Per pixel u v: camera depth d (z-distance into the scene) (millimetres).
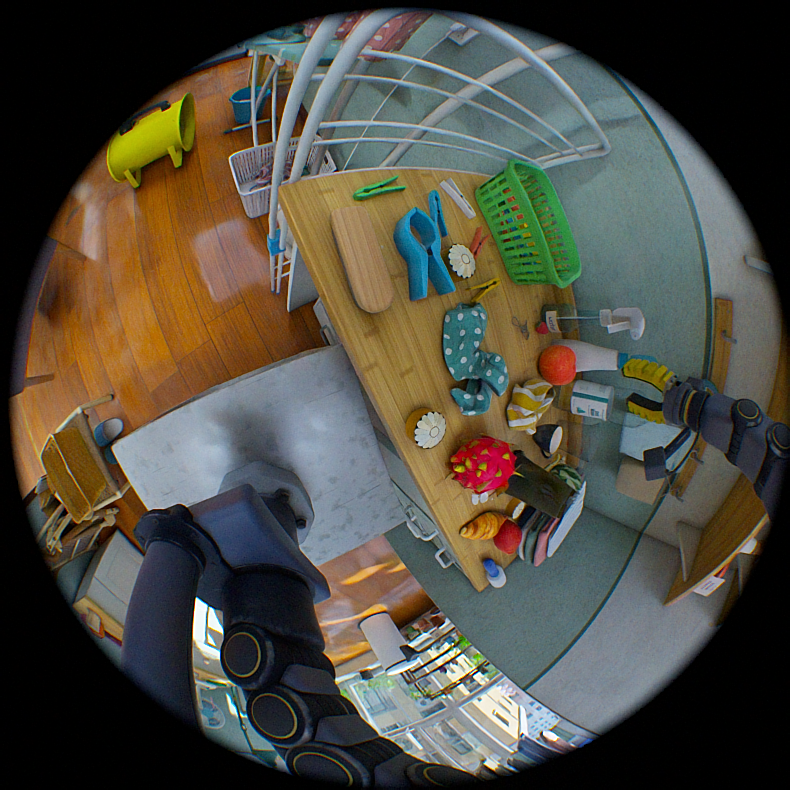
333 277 215
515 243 280
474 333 278
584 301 384
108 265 330
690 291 155
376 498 428
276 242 341
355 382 366
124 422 544
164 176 330
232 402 278
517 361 385
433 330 286
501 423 393
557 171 240
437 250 233
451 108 143
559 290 410
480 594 563
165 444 227
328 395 348
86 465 251
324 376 340
